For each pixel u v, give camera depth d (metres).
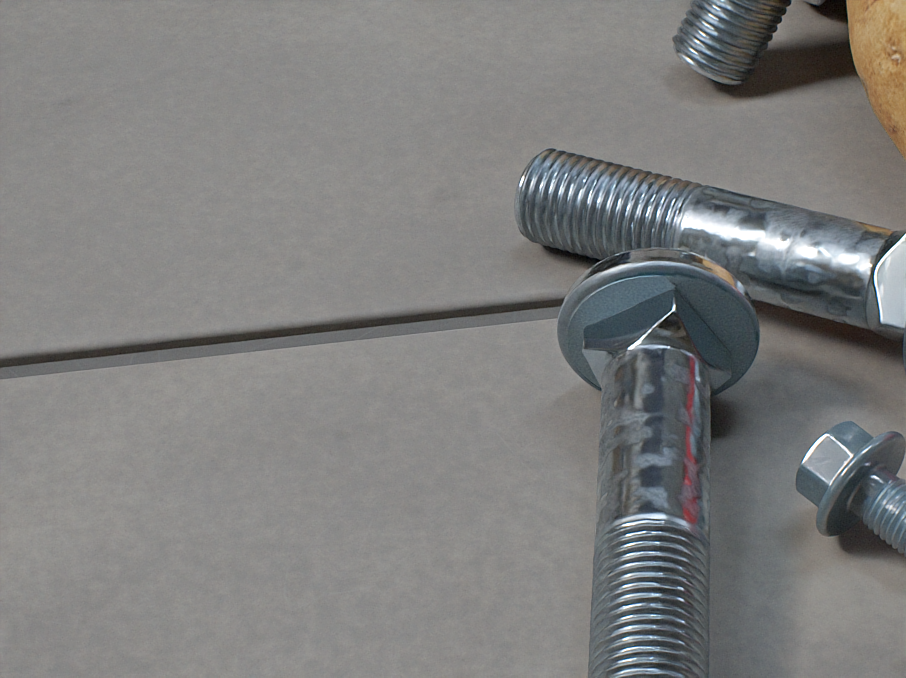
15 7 0.533
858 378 0.434
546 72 0.510
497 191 0.478
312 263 0.462
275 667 0.384
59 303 0.455
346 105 0.502
